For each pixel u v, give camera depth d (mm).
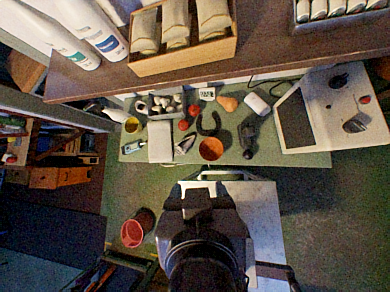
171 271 98
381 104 1131
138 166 1719
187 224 123
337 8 201
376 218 1047
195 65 282
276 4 251
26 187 2281
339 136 296
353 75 304
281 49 237
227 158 589
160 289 1115
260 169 1321
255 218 615
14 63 1025
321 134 313
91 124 1570
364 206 1075
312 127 338
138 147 698
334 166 1163
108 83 347
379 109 284
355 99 297
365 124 286
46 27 258
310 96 329
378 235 1031
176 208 147
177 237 108
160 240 116
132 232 1479
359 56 213
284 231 1200
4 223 2316
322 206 1149
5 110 1060
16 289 2029
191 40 287
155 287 1132
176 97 636
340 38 214
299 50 229
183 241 101
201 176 1475
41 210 2103
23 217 2199
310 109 335
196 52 247
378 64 1107
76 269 1772
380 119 281
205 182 700
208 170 1462
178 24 234
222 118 619
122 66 341
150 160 677
